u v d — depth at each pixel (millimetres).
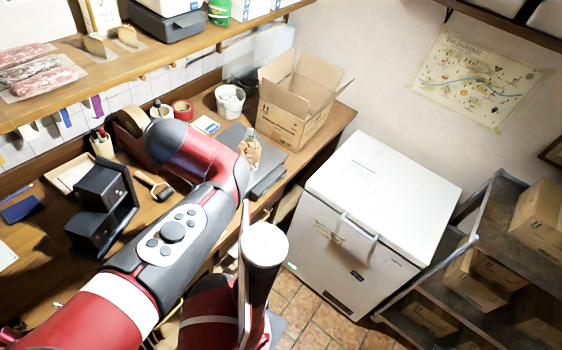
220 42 1191
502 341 1383
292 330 1829
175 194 1226
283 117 1381
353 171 1516
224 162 535
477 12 1000
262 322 834
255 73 1688
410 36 1397
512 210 1286
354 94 1725
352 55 1608
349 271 1620
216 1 1125
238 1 1190
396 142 1732
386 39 1465
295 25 1710
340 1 1496
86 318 296
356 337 1862
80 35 1004
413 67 1462
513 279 1311
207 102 1608
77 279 973
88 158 1262
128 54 981
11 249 997
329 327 1873
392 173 1552
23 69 803
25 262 980
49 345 273
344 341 1837
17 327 797
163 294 351
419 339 1764
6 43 879
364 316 1948
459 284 1456
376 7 1415
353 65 1635
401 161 1619
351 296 1743
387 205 1416
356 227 1334
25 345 274
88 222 973
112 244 1052
